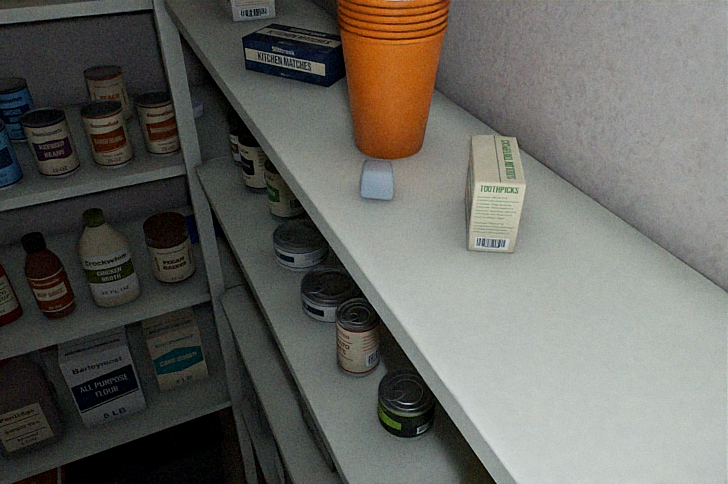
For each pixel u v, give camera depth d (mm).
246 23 908
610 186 500
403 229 481
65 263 1500
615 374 362
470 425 338
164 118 1196
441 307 408
